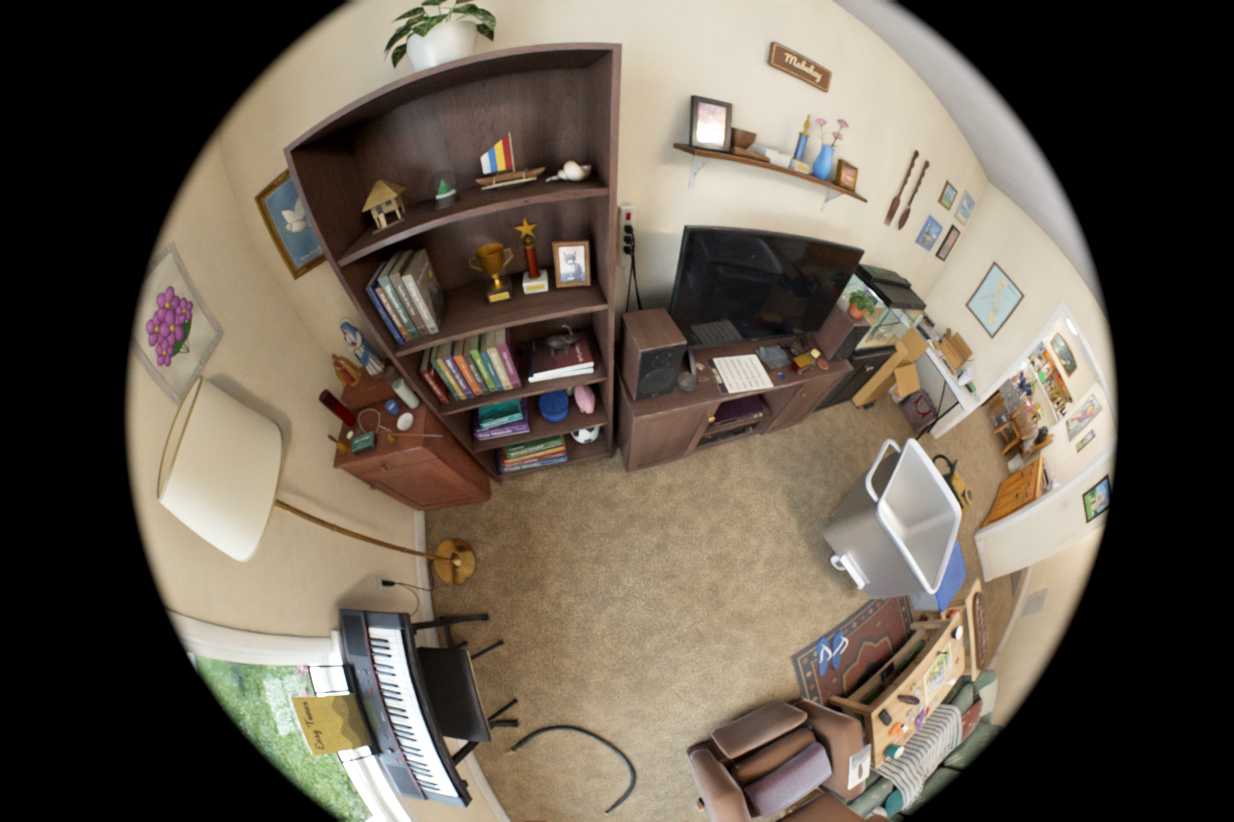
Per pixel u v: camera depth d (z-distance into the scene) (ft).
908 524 4.094
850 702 2.387
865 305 3.408
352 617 1.770
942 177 2.003
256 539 0.757
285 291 1.807
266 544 1.227
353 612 1.810
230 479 0.620
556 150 1.974
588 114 1.666
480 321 2.549
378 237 1.498
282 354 1.908
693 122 1.816
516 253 2.817
